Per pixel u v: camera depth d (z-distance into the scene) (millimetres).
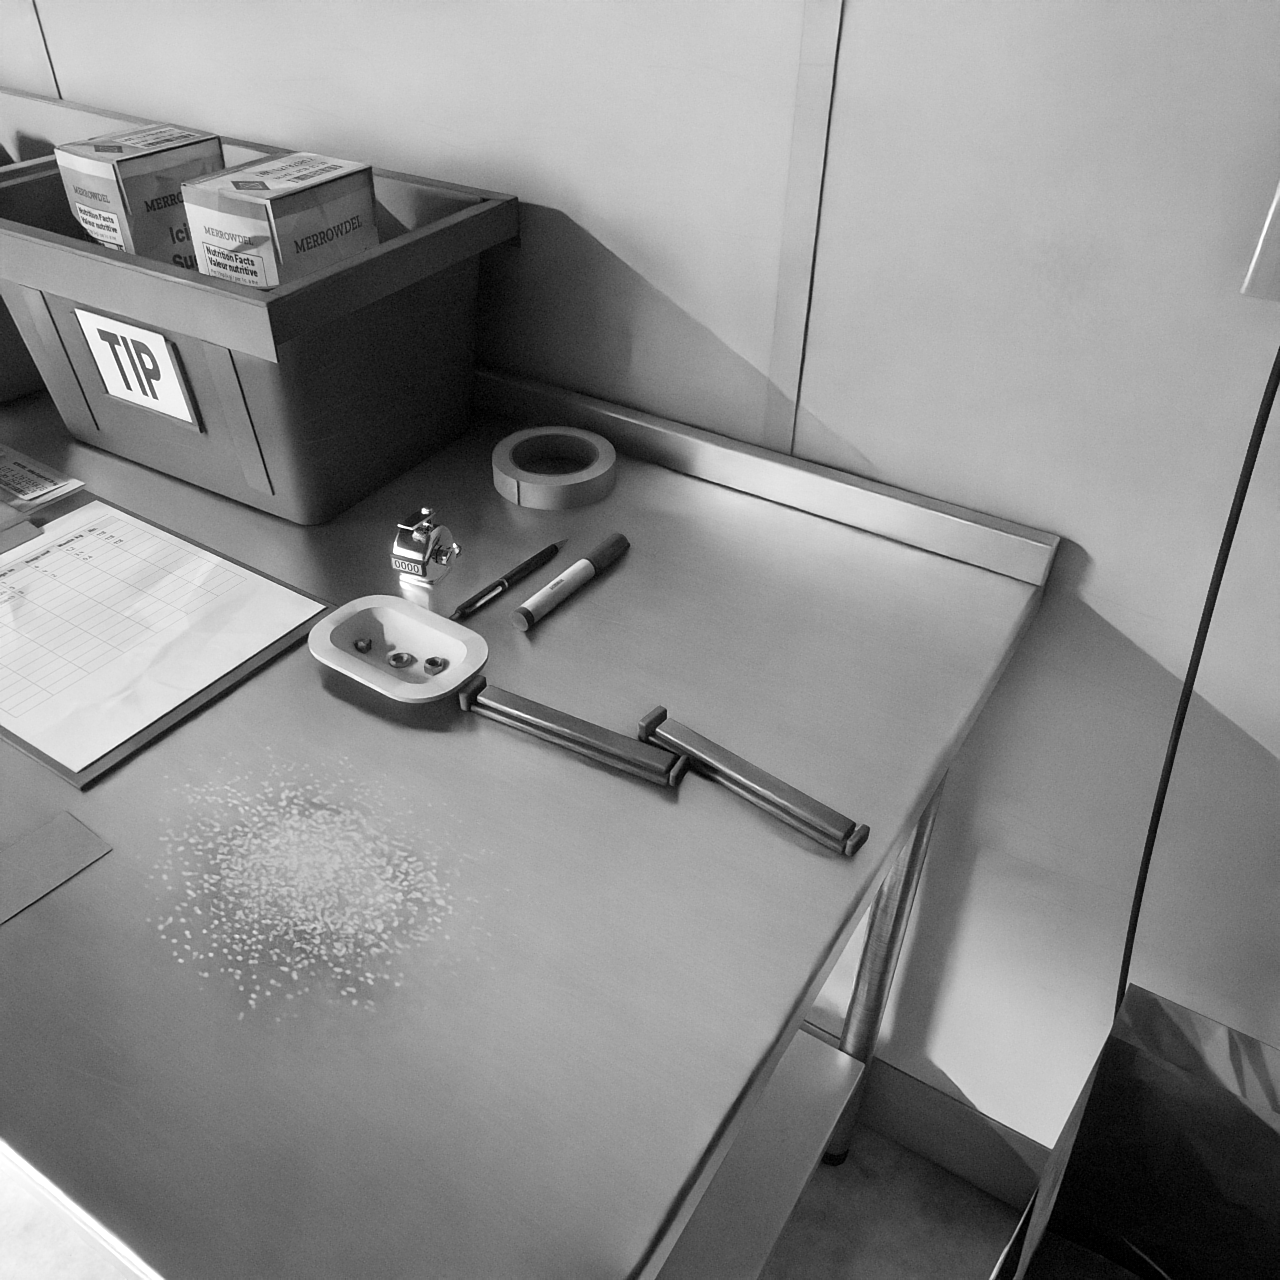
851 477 947
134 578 869
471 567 899
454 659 788
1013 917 1132
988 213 789
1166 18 675
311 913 622
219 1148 516
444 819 681
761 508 981
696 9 825
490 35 928
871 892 664
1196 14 666
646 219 940
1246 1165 691
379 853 659
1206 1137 697
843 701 776
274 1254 479
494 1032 566
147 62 1160
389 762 720
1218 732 903
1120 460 830
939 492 925
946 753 742
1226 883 974
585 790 703
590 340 1038
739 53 825
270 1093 538
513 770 716
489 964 598
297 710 758
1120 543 864
